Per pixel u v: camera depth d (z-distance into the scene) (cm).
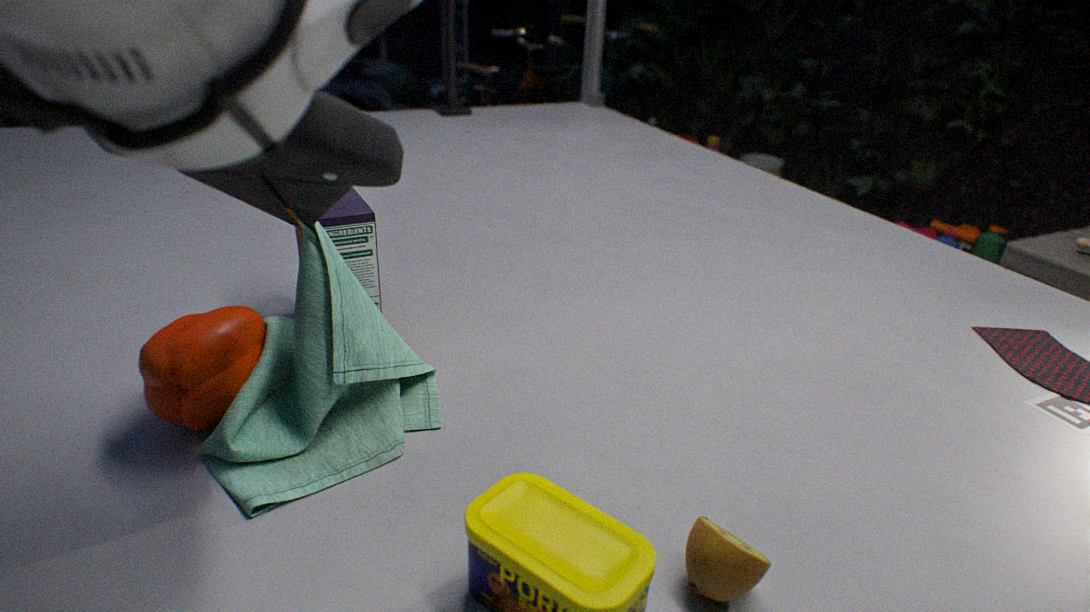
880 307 70.3
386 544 39.5
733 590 35.4
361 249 50.5
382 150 31.9
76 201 84.9
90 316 60.6
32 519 39.9
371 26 25.3
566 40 648.8
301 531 40.1
